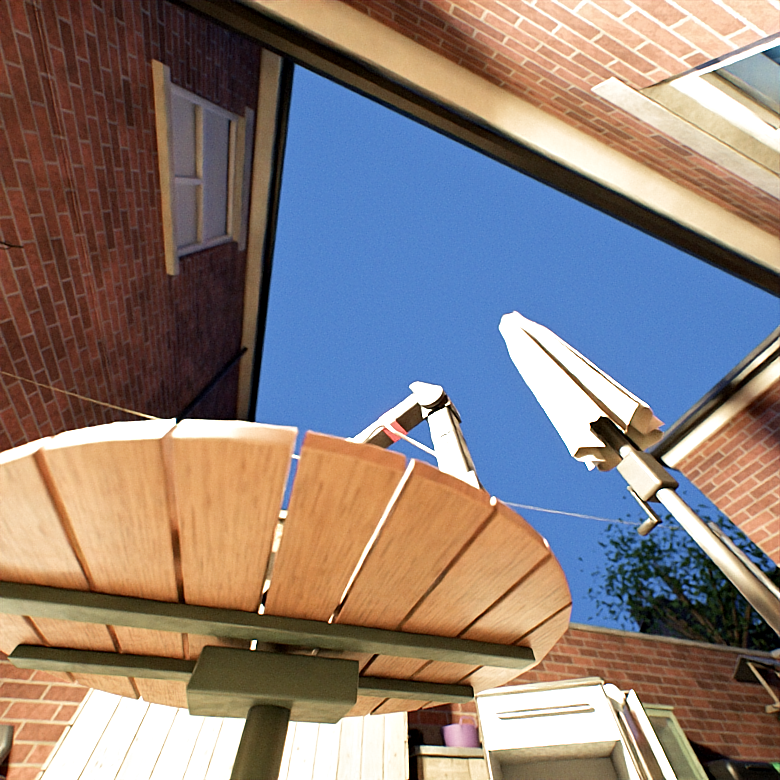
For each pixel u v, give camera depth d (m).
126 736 1.293
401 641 0.360
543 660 2.761
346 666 0.367
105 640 0.373
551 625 0.368
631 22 0.859
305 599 0.321
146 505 0.232
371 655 0.415
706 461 2.706
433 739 2.079
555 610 0.345
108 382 2.304
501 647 0.393
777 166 1.259
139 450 0.201
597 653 2.985
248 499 0.230
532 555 0.280
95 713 1.312
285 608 0.332
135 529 0.249
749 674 3.255
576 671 2.783
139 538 0.256
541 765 1.176
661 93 1.132
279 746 0.323
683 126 1.209
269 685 0.332
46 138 1.473
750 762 2.128
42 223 1.558
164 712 1.377
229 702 0.331
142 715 1.350
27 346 1.652
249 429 0.206
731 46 0.804
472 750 1.730
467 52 1.357
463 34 1.240
